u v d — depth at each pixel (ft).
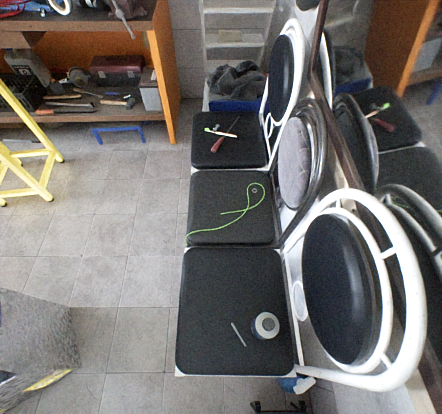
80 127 6.763
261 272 2.934
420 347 1.138
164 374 3.716
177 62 6.505
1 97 5.387
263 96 4.318
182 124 6.801
